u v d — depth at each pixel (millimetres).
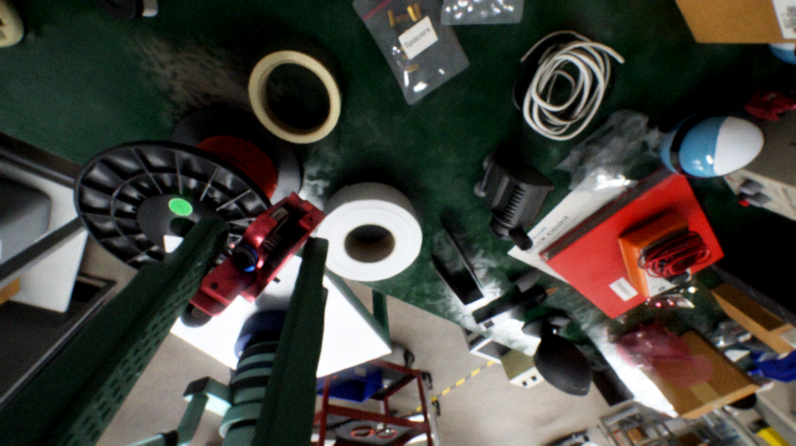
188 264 102
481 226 471
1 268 662
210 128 323
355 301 639
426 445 3442
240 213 255
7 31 254
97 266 1371
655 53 344
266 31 287
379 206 361
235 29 283
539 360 608
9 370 1073
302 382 81
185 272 99
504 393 2821
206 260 113
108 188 228
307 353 88
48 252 750
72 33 270
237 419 442
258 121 325
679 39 338
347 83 323
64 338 1197
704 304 708
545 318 646
